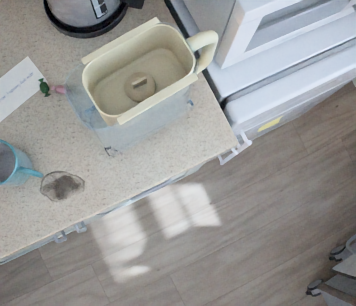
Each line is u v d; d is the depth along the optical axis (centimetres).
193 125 79.2
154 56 65.2
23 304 156.8
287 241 166.8
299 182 171.0
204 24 78.6
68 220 75.1
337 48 88.5
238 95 85.4
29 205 75.1
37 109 78.0
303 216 168.8
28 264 159.5
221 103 90.0
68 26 78.3
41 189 75.7
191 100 79.9
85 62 55.2
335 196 170.9
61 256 160.9
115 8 78.1
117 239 163.3
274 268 164.8
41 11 81.2
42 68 79.3
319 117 175.9
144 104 54.7
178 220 165.8
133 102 63.8
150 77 63.6
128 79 63.4
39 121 77.6
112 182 76.6
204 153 78.4
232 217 167.2
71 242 162.0
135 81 60.3
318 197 170.4
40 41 80.2
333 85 104.4
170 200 166.9
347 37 87.4
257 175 170.4
